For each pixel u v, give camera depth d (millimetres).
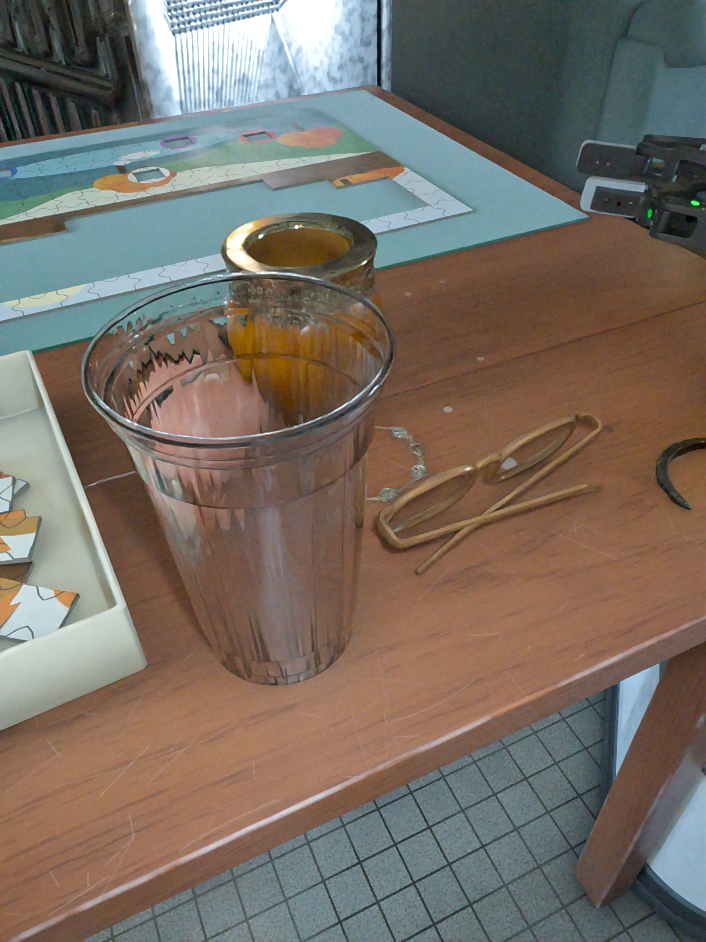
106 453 417
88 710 296
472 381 460
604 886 841
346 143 781
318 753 280
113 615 282
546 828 952
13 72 1455
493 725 294
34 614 321
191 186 701
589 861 857
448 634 319
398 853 934
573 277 557
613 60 1916
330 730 287
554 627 320
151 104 1195
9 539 352
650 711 652
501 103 2334
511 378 461
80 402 454
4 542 350
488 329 505
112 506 384
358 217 644
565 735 1047
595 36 1917
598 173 545
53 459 408
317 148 772
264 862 931
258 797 268
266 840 270
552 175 2245
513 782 998
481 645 314
